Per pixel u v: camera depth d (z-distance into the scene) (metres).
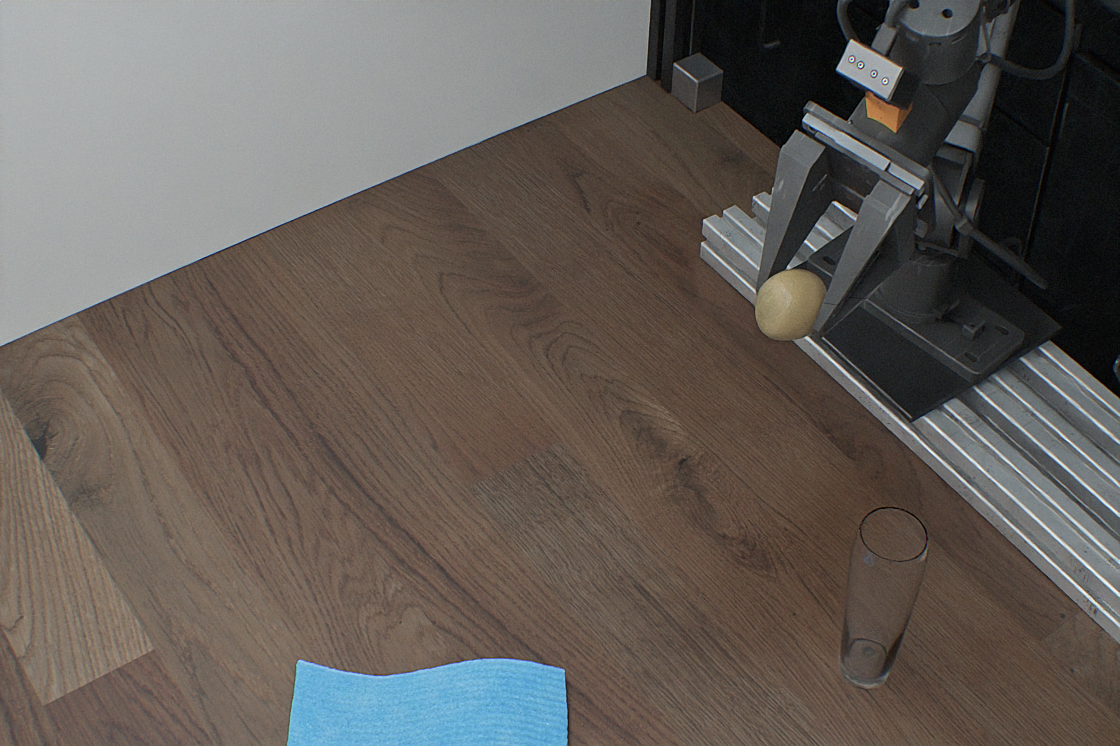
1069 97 2.041
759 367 1.468
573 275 1.546
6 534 1.302
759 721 1.205
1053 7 2.017
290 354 1.460
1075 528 1.296
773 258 1.156
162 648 1.231
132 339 1.467
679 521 1.339
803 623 1.270
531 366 1.459
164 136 1.447
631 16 1.720
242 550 1.302
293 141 1.540
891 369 1.401
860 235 1.117
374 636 1.248
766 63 2.579
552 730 1.180
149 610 1.256
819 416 1.428
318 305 1.506
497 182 1.640
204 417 1.402
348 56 1.526
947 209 1.338
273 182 1.551
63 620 1.245
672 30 1.710
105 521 1.317
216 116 1.471
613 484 1.365
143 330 1.475
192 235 1.525
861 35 2.334
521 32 1.640
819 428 1.418
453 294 1.522
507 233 1.586
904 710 1.215
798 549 1.322
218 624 1.250
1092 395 1.401
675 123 1.720
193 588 1.273
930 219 1.149
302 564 1.294
